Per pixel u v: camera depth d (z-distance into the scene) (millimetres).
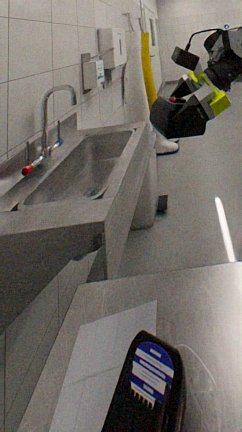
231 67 334
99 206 431
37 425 185
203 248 945
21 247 398
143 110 1625
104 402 192
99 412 187
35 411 192
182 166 1568
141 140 740
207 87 292
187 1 4799
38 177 563
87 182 663
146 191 1099
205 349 216
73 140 770
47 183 563
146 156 782
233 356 209
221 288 266
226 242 958
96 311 259
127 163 575
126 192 528
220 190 1280
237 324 232
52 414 189
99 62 1027
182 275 286
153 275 291
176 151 1772
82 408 190
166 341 226
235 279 274
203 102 262
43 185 548
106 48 1205
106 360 218
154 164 1258
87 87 968
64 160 647
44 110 649
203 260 894
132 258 941
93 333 239
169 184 1391
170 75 4527
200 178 1410
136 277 291
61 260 393
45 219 416
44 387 205
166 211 1175
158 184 1405
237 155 1616
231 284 269
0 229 405
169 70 4545
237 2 4783
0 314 380
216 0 4796
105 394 196
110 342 230
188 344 221
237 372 199
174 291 270
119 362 215
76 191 627
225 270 286
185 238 1003
